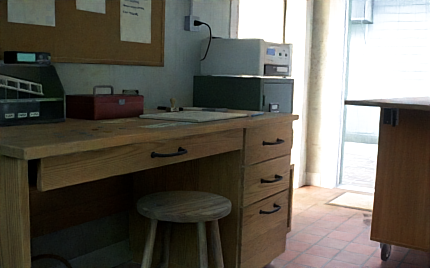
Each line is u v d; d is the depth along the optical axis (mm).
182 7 2436
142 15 2169
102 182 2010
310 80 3904
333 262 2285
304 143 3895
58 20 1790
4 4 1592
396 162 2155
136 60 2169
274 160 2062
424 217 2092
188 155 1536
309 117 3937
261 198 1993
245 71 2363
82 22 1888
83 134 1250
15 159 1045
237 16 2863
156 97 2334
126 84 2153
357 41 6636
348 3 3829
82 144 1132
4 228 1096
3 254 1110
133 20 2124
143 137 1312
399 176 2151
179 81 2473
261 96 2335
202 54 2493
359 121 6719
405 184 2136
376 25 6470
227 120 1761
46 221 1782
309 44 3835
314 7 3828
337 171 3934
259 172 1956
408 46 6269
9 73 1505
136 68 2198
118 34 2060
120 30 2059
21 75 1543
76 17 1860
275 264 2252
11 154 1027
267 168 2013
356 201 3425
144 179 2136
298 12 3728
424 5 6103
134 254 2226
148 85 2278
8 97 1499
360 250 2453
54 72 1557
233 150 1869
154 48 2264
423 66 6181
